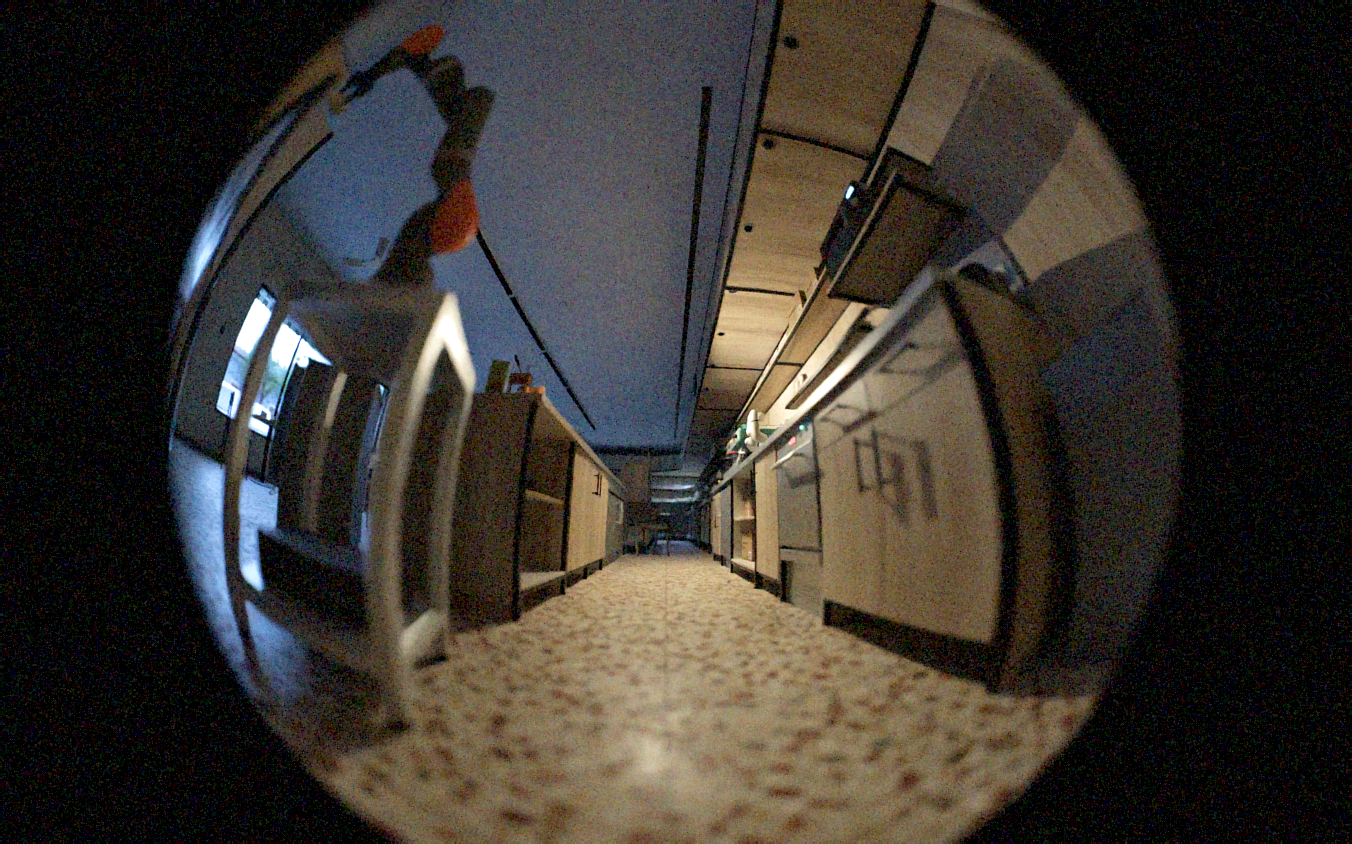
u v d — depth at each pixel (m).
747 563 2.249
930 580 0.492
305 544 0.276
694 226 2.467
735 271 2.448
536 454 1.746
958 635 0.354
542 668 0.597
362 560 0.374
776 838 0.102
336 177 1.301
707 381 4.401
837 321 2.114
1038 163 0.277
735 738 0.356
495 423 1.184
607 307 4.259
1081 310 0.336
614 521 3.211
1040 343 0.476
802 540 1.240
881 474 0.752
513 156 1.999
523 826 0.097
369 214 2.014
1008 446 0.366
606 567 2.799
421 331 0.400
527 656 0.649
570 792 0.191
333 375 0.529
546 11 0.722
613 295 4.022
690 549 6.059
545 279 3.659
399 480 0.348
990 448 0.394
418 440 1.142
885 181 1.026
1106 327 0.147
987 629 0.288
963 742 0.136
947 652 0.457
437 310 0.419
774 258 2.272
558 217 2.772
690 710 0.468
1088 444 0.214
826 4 0.404
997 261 0.670
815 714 0.395
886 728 0.276
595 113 1.731
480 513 1.058
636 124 1.866
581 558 1.877
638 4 0.797
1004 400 0.399
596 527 2.345
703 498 9.542
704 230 3.000
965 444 0.457
